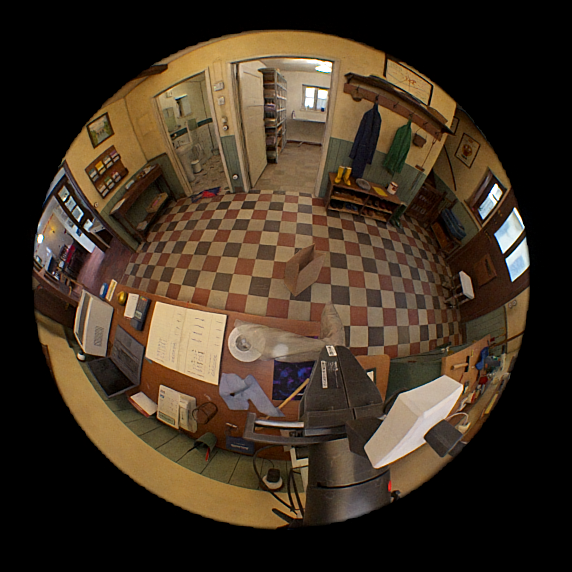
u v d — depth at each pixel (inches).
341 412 2.82
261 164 87.85
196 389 16.97
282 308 52.99
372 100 21.75
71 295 12.75
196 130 77.62
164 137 40.22
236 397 16.50
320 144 128.57
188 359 18.60
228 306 53.12
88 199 20.72
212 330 20.80
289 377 18.46
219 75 15.82
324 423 2.56
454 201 45.77
